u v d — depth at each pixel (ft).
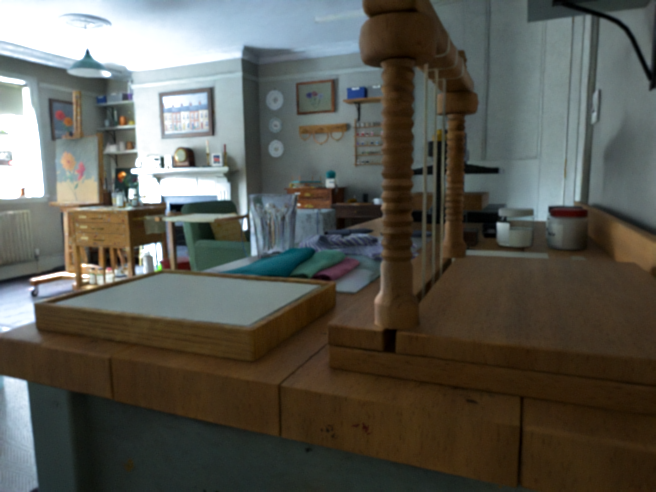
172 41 15.603
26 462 5.711
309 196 16.091
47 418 1.425
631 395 0.887
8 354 1.393
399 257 1.055
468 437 0.899
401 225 1.049
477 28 7.617
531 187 7.555
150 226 12.379
